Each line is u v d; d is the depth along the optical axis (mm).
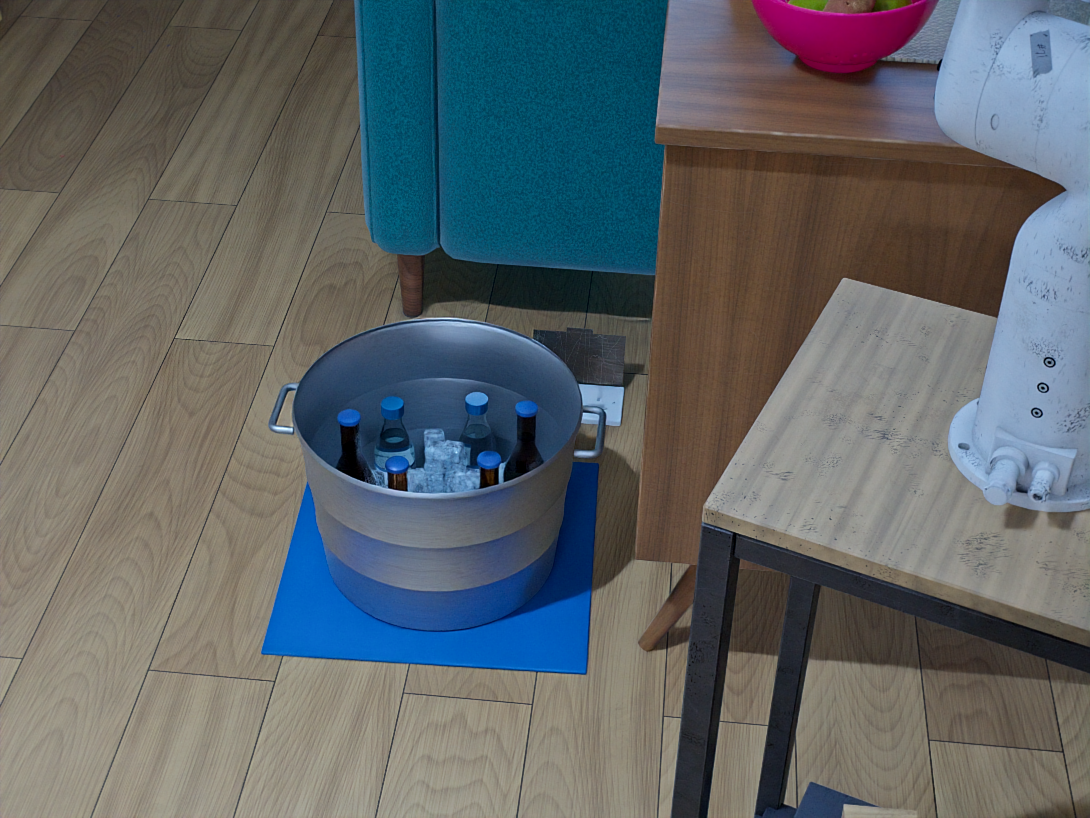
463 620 2124
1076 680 2100
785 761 1697
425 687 2067
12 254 2818
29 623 2139
